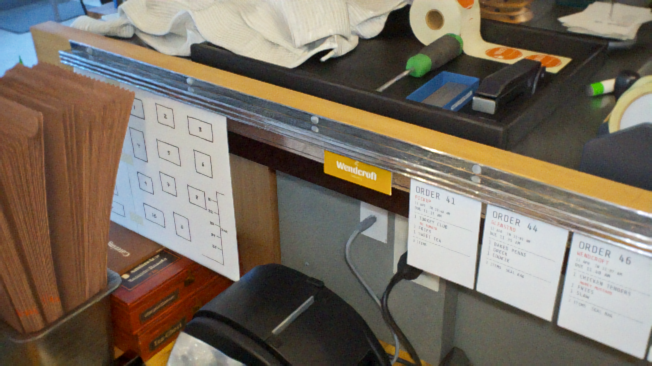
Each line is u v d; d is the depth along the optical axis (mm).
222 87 873
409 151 740
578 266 673
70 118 878
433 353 1035
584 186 653
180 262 1091
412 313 1027
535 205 652
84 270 962
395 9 1077
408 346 967
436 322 1006
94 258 966
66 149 888
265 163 886
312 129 795
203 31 977
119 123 934
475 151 715
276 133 820
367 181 791
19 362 966
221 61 934
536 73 852
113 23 1069
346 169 803
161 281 1052
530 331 966
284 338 911
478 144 728
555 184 657
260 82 881
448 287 977
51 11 6253
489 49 1001
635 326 662
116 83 1006
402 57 984
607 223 624
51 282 921
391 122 776
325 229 1066
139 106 994
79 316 960
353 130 775
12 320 906
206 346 890
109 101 912
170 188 1031
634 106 656
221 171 942
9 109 869
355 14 1024
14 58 5278
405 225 961
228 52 929
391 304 1046
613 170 676
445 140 737
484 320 1008
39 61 1047
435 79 869
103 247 973
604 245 649
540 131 796
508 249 714
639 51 1004
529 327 965
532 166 687
